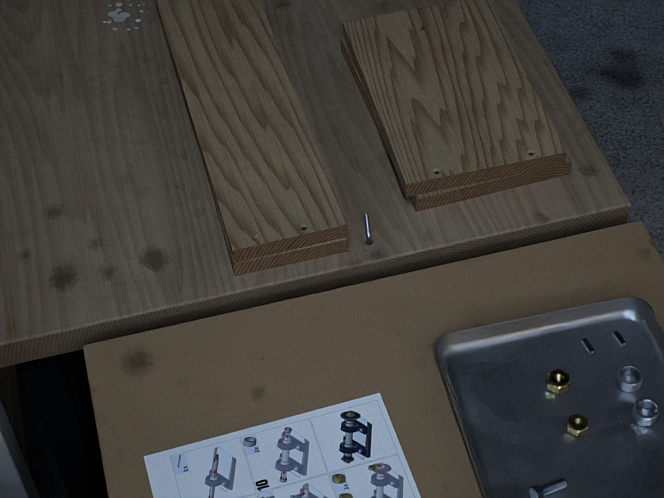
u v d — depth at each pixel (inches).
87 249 48.22
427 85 51.56
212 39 53.74
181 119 52.68
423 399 43.48
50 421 51.81
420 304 46.13
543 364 44.14
